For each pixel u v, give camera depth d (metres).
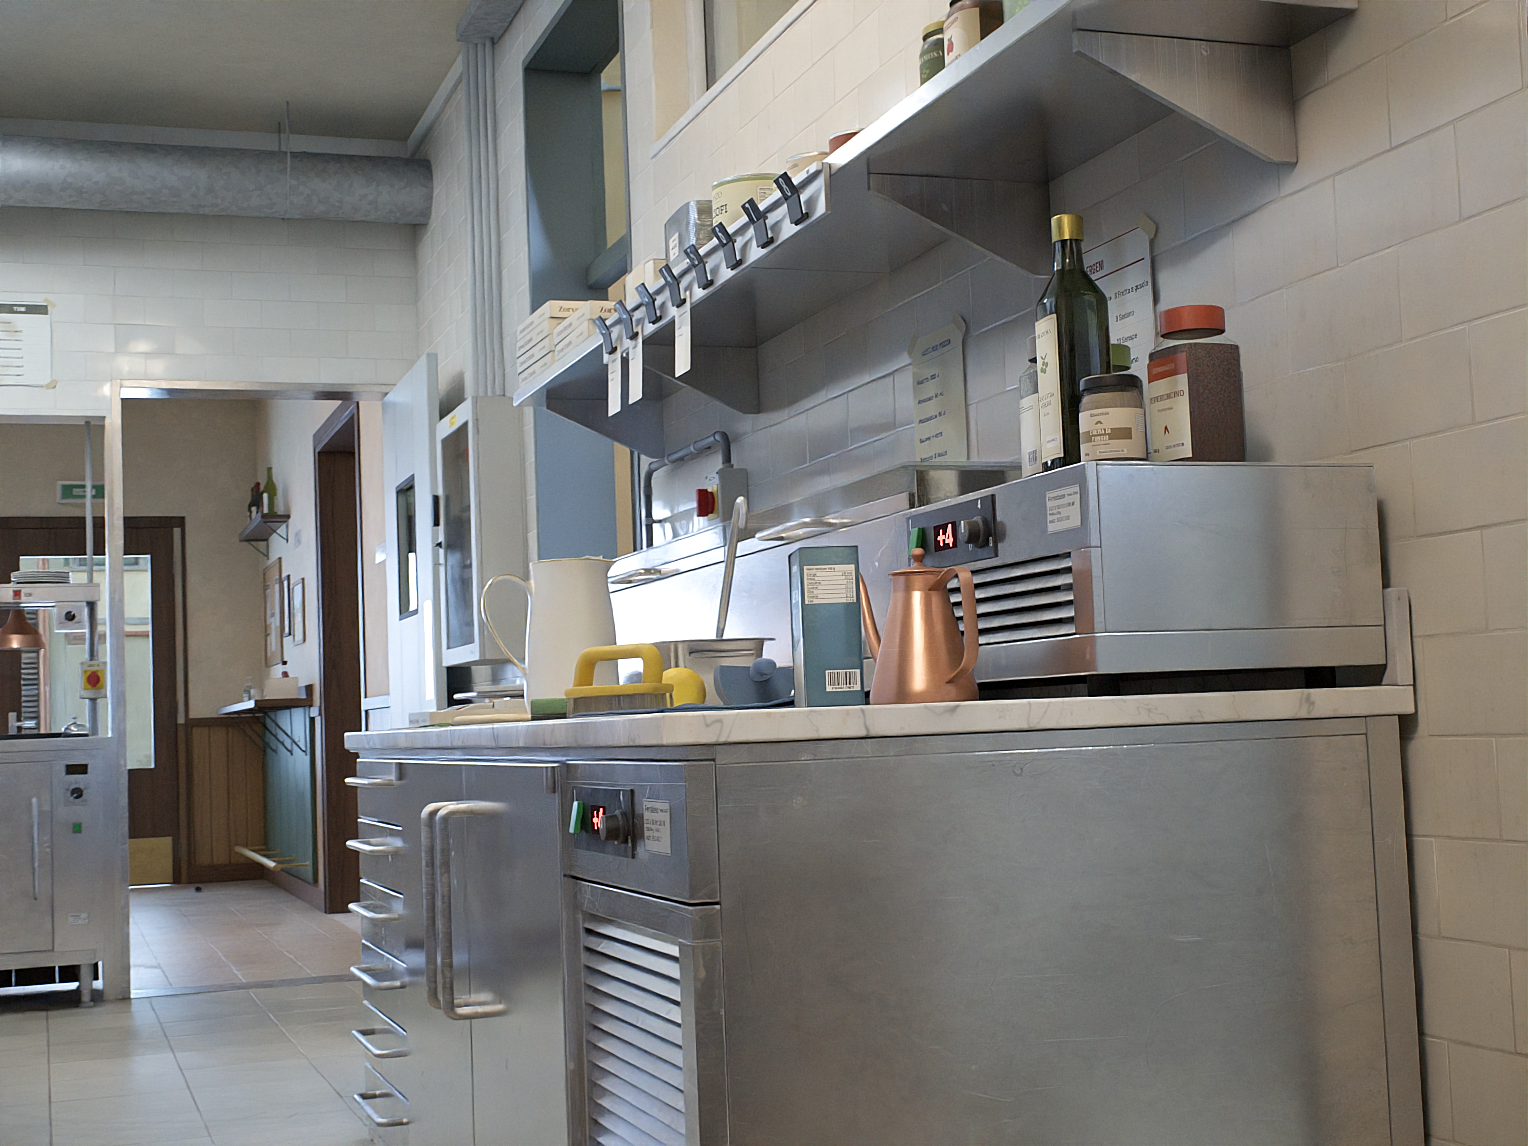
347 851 10.057
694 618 3.162
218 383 7.233
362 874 3.629
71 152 6.760
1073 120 2.526
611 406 3.740
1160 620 1.991
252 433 12.966
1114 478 1.987
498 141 6.151
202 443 12.856
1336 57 2.203
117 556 7.071
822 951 1.841
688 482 4.408
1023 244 2.802
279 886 11.944
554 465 5.737
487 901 2.558
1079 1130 1.912
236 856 12.724
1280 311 2.308
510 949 2.436
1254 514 2.037
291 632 11.328
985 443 3.029
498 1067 2.509
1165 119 2.536
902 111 2.510
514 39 5.929
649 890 1.919
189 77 6.708
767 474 3.932
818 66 3.649
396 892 3.312
